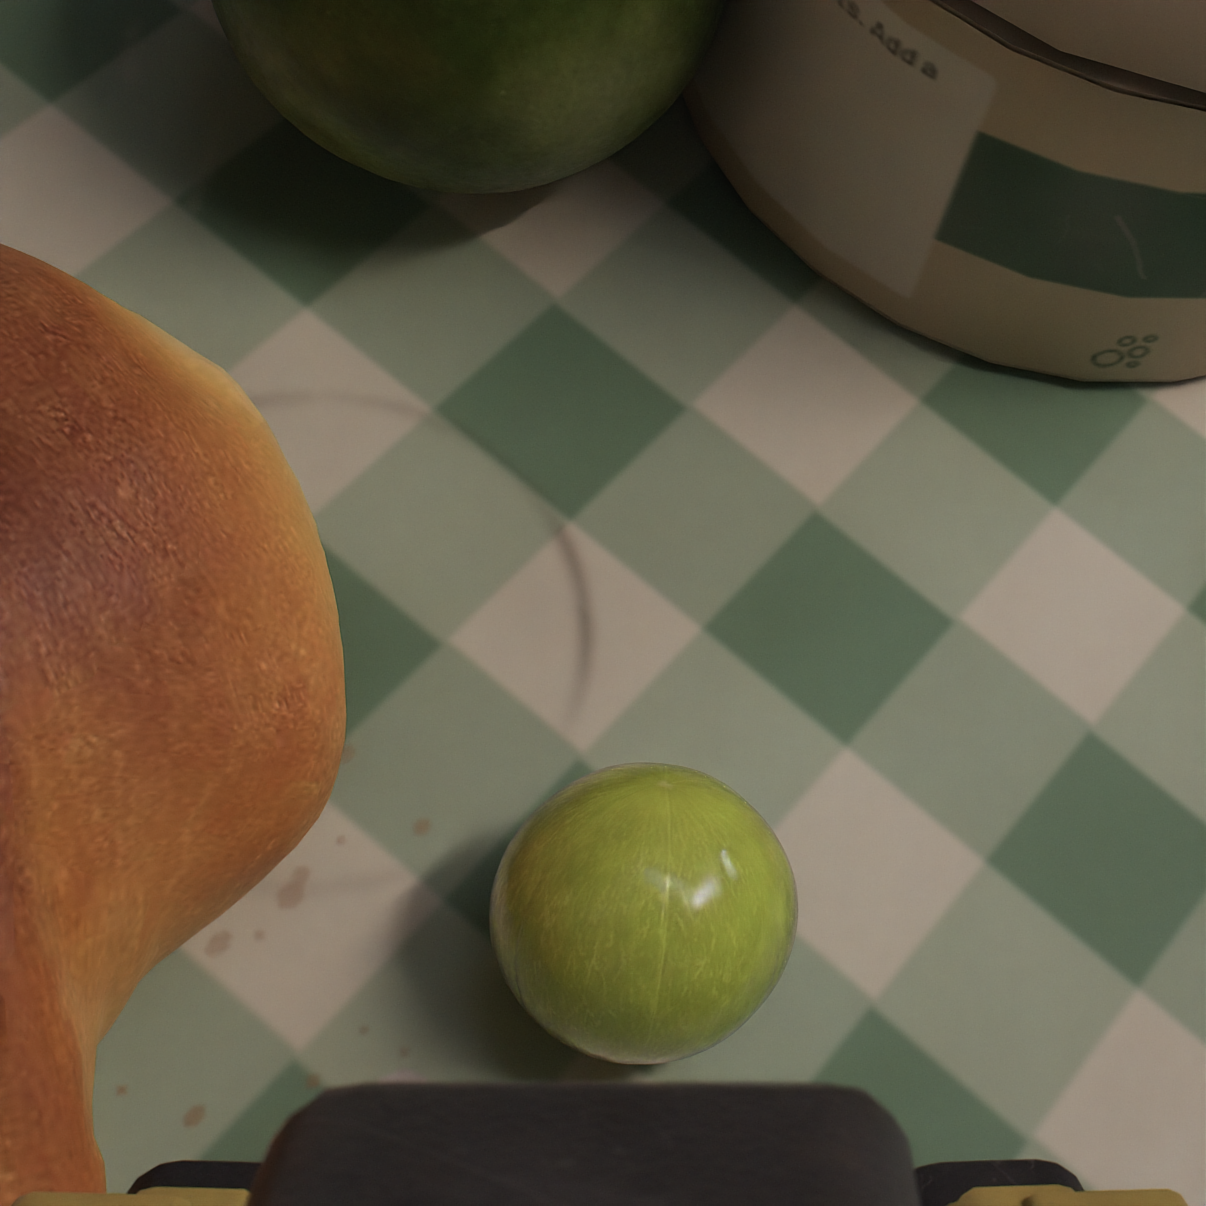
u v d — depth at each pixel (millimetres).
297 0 293
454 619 298
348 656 293
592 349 321
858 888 291
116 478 254
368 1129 101
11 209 314
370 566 299
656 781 267
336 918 277
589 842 261
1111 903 297
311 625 268
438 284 321
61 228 314
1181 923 298
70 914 241
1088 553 321
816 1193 97
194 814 251
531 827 266
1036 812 301
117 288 311
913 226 318
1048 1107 283
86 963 243
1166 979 294
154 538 254
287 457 304
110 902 245
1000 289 320
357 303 317
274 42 297
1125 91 292
